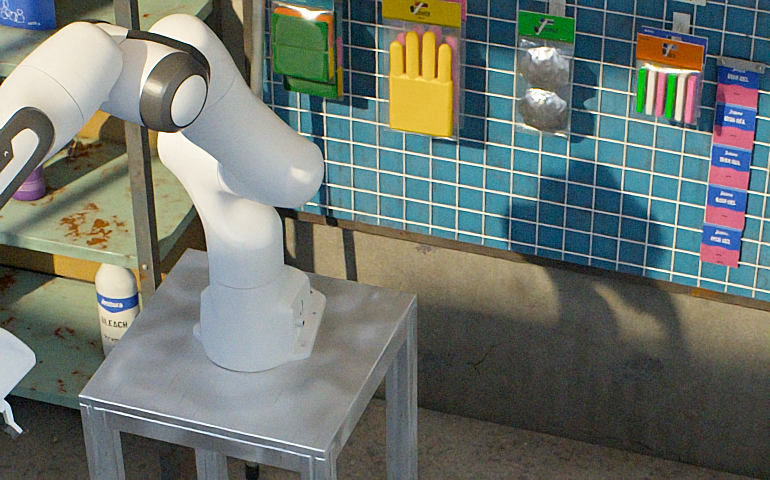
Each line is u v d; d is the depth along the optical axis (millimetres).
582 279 3794
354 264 3916
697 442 3968
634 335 3844
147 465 3945
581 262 3711
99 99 2436
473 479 3953
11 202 3690
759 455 3947
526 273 3820
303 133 3692
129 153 3423
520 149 3581
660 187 3562
